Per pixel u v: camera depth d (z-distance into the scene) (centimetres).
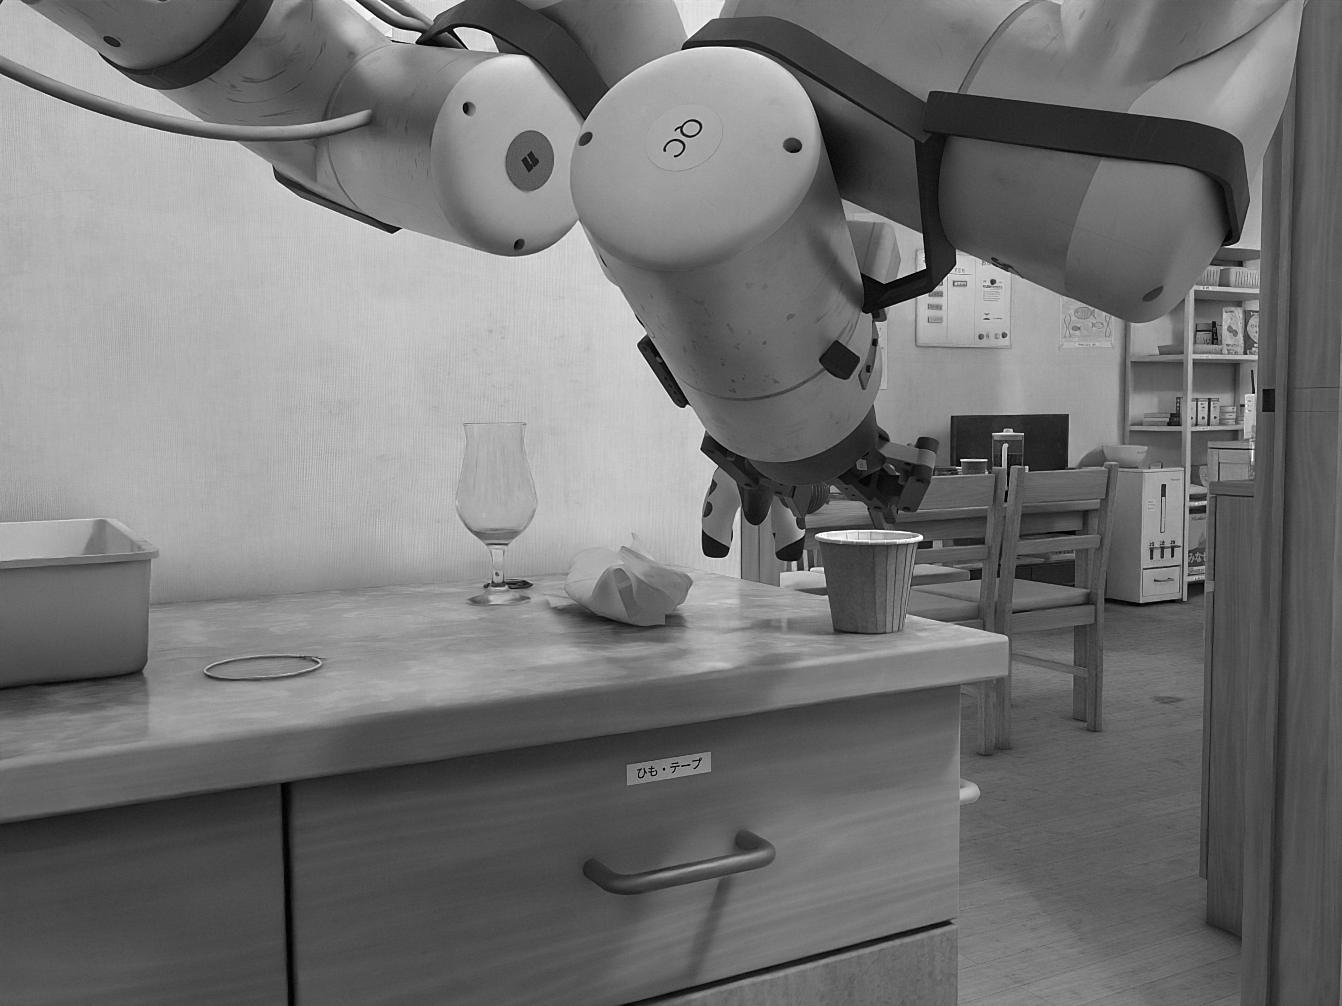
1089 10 46.0
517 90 62.9
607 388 125.0
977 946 252.7
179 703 69.4
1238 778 254.9
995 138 46.0
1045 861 299.3
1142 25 44.8
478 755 72.8
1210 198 45.6
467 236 64.2
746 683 77.5
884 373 635.9
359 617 97.7
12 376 100.0
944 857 90.4
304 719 65.6
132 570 75.8
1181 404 691.6
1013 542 389.7
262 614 99.5
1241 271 704.1
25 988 62.2
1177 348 692.8
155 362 104.9
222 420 107.8
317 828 68.6
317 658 81.1
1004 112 46.0
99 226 102.3
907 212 51.5
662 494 128.7
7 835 61.3
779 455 61.9
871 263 60.3
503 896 74.1
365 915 70.2
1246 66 44.7
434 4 114.2
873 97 47.7
